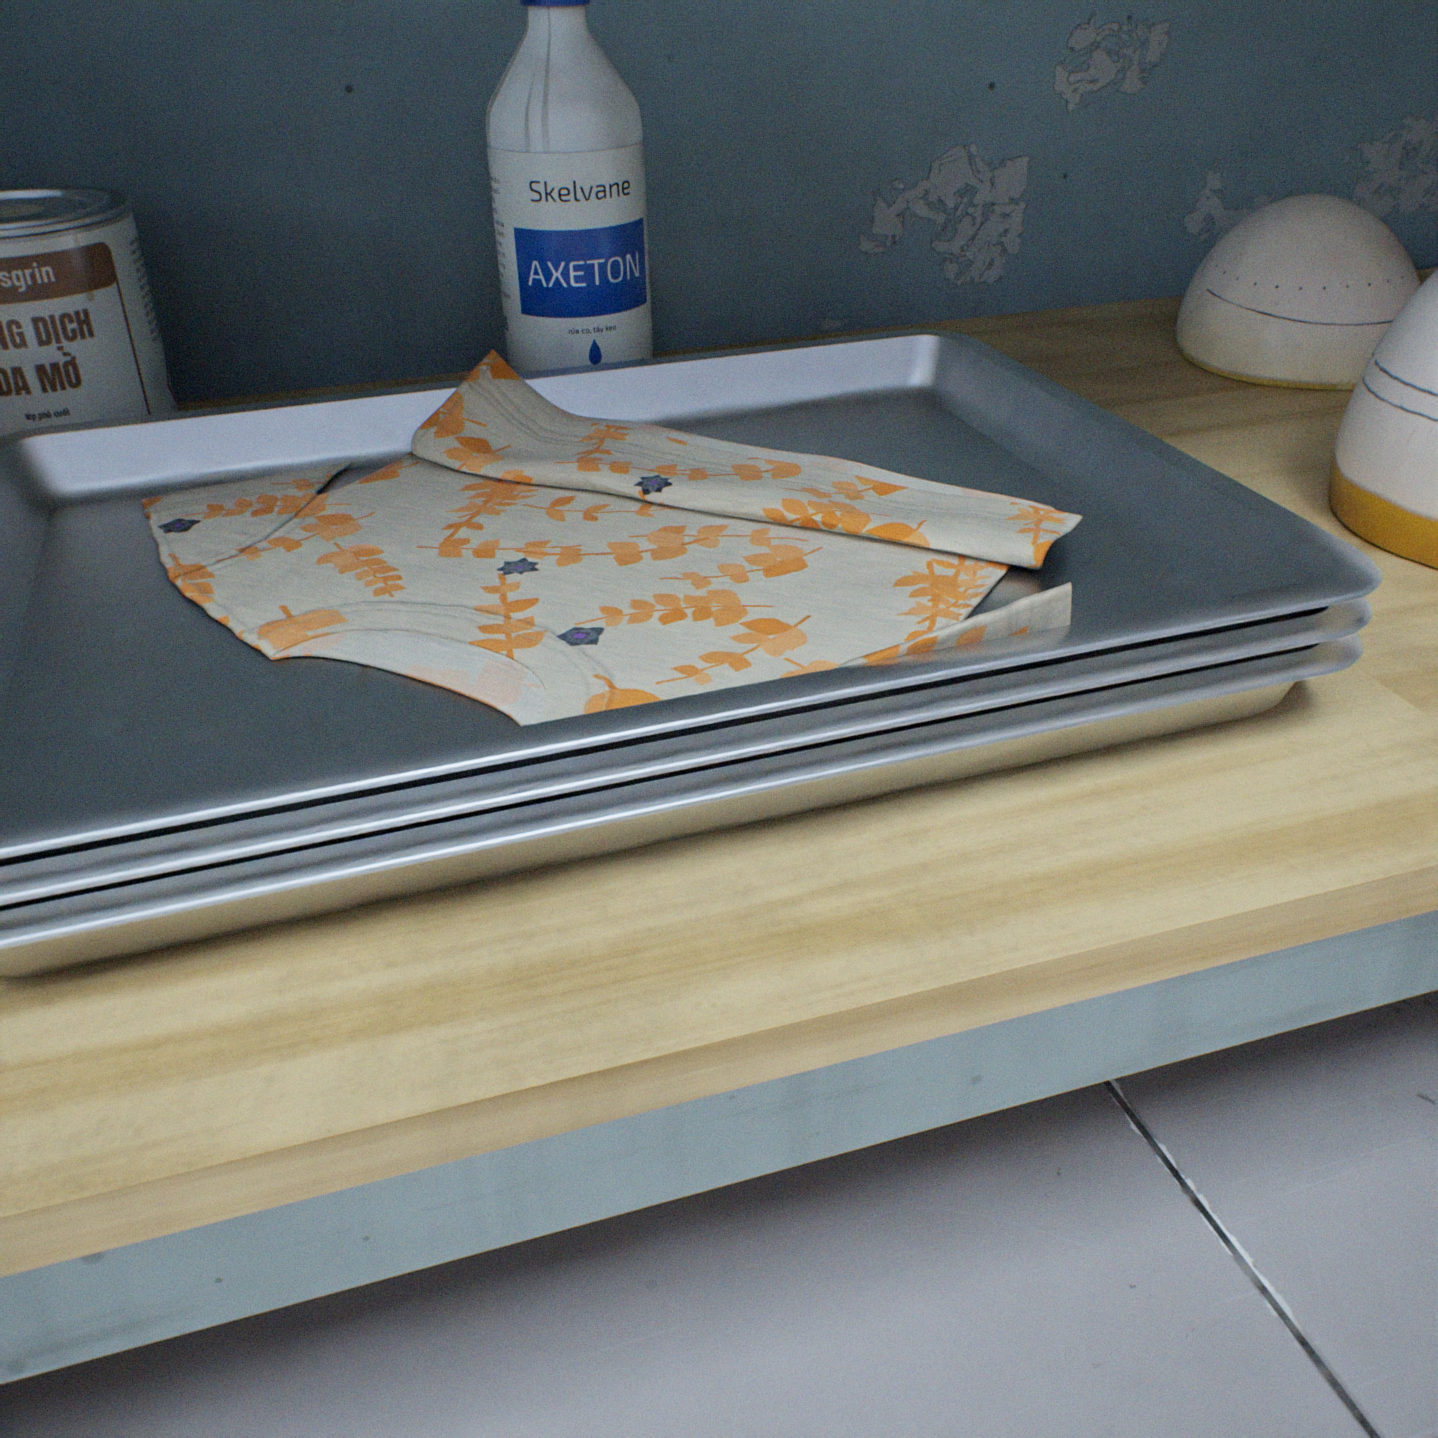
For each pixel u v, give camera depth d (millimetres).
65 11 697
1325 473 647
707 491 530
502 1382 446
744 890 382
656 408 631
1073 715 403
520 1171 333
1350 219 755
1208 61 904
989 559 488
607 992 347
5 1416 439
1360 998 409
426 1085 321
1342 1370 446
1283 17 905
